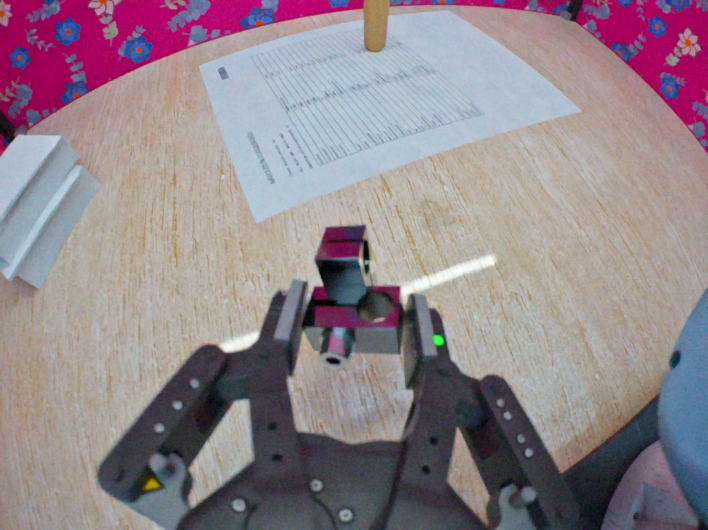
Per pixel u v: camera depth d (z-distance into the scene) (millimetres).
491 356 206
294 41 371
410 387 123
